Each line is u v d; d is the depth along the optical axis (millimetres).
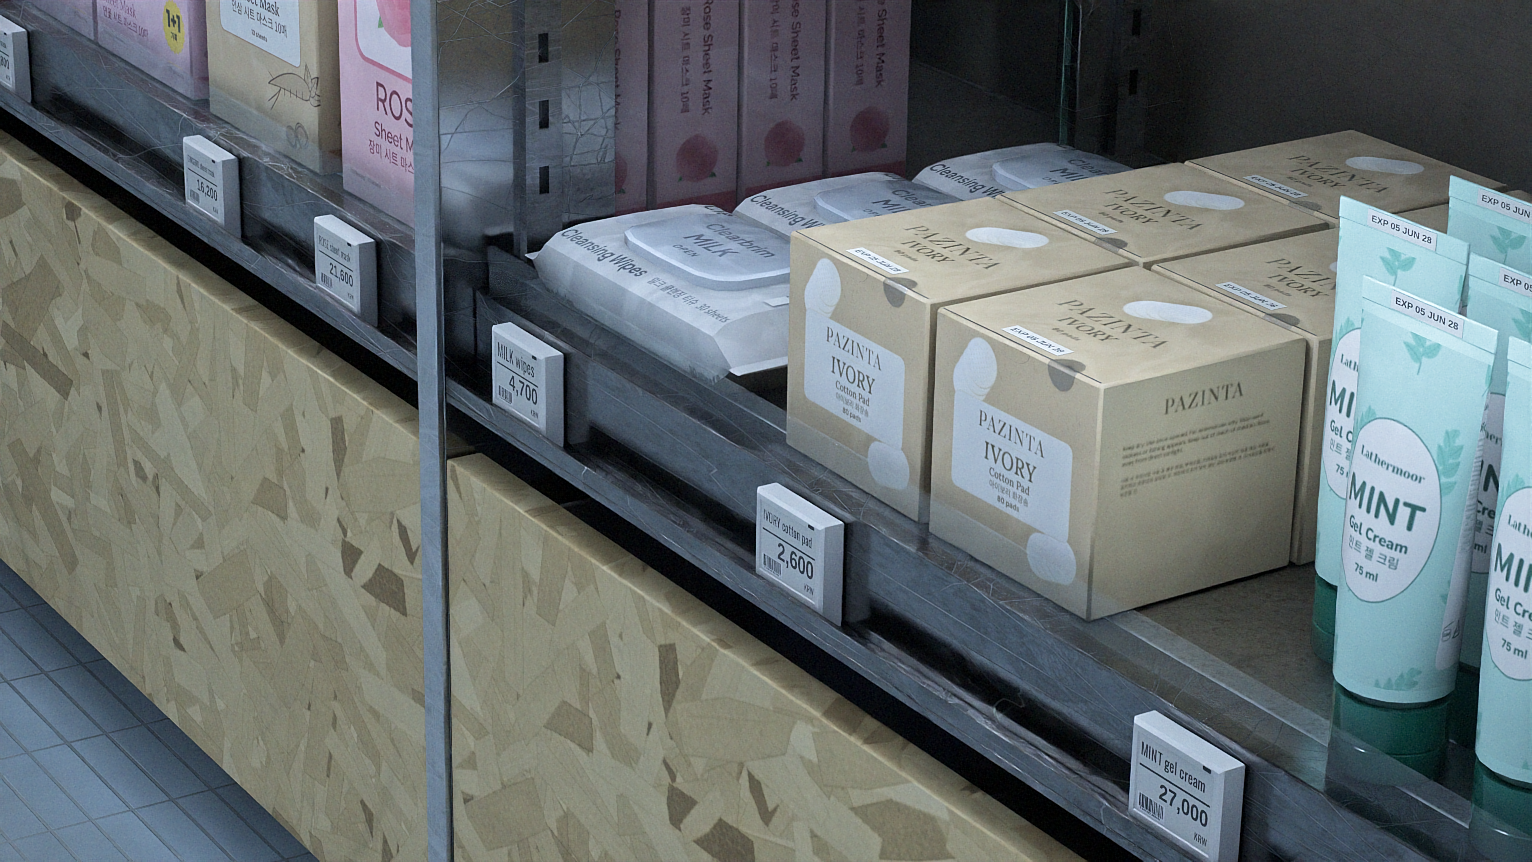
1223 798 1082
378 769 1638
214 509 1757
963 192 1537
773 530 1288
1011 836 1188
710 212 1489
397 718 1607
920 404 1235
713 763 1351
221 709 1802
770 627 1622
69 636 2183
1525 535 989
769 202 1507
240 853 1917
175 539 1813
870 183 1513
